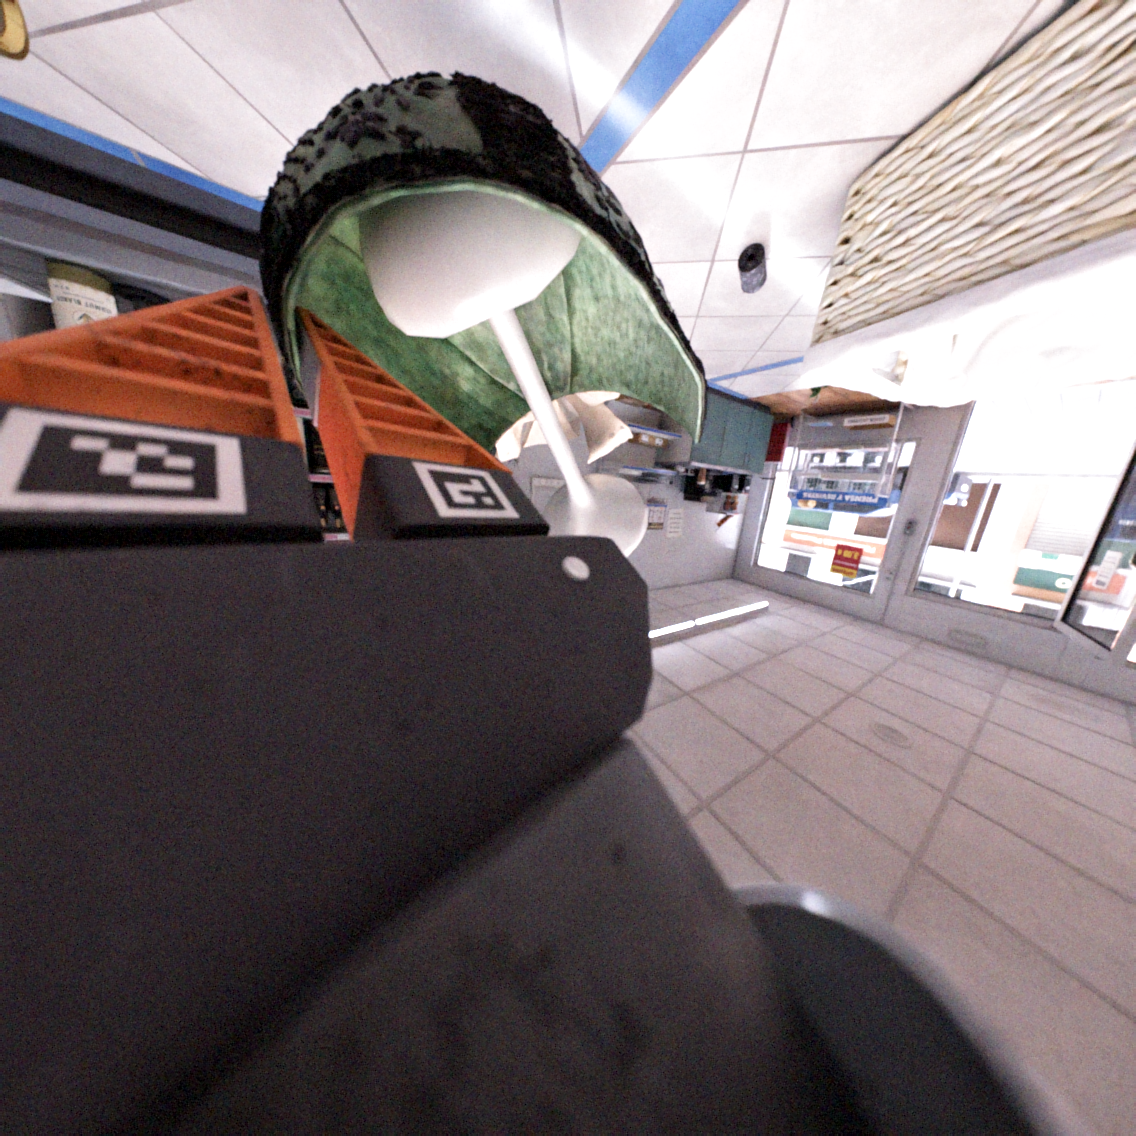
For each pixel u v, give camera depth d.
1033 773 1.853
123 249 0.661
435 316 0.116
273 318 0.097
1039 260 0.234
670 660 2.740
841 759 1.835
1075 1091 0.826
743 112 0.310
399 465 0.066
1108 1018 0.953
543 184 0.085
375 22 0.269
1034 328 0.378
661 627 3.375
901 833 1.445
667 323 0.125
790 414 4.480
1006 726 2.248
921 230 0.302
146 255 0.677
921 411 3.584
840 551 4.325
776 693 2.404
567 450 0.232
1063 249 0.224
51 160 0.603
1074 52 0.225
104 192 0.627
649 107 0.313
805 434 4.549
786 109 0.305
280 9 0.266
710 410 3.550
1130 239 0.198
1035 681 2.912
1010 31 0.244
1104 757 2.029
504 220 0.103
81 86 0.337
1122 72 0.206
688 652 2.902
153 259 0.683
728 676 2.572
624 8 0.249
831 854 1.335
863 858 1.330
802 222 0.428
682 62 0.278
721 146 0.343
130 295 0.805
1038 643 3.017
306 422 2.060
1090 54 0.217
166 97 0.341
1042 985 1.010
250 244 0.739
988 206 0.260
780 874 1.248
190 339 0.067
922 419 3.580
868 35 0.253
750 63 0.275
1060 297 0.225
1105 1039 0.914
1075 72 0.223
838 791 1.629
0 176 0.580
